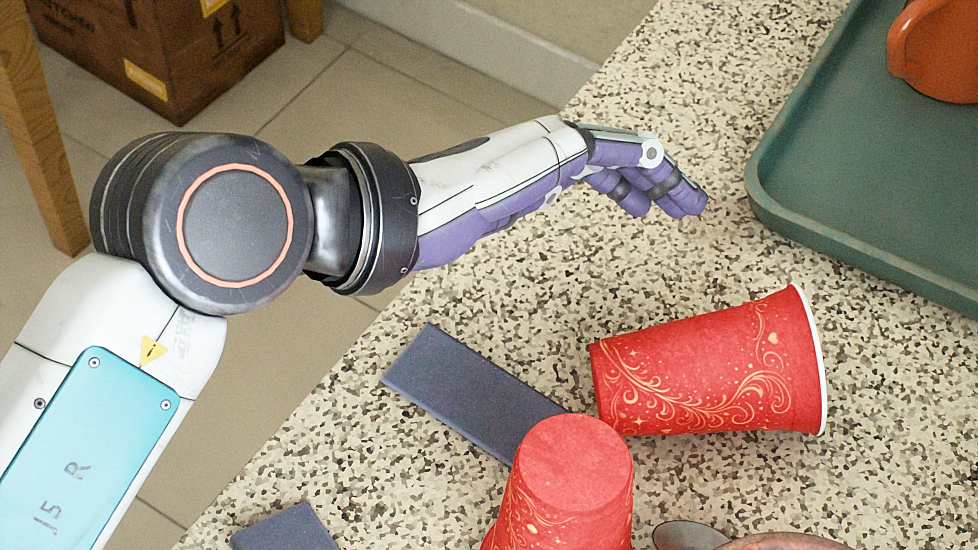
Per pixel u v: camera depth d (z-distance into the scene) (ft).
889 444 2.358
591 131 1.995
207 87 6.853
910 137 2.773
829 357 2.466
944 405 2.409
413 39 7.277
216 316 1.712
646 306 2.526
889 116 2.808
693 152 2.768
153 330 1.652
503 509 2.003
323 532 2.213
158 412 1.664
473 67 7.148
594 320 2.503
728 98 2.865
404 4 7.121
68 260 6.324
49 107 5.663
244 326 6.121
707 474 2.312
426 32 7.174
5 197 6.548
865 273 2.587
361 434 2.343
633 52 2.944
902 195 2.676
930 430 2.377
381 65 7.173
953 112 2.820
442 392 2.377
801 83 2.767
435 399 2.371
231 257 1.668
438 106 6.998
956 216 2.646
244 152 1.676
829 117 2.802
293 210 1.720
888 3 3.021
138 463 1.657
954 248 2.596
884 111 2.816
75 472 1.614
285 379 5.953
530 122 2.012
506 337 2.475
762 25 3.007
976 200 2.673
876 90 2.854
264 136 6.839
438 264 1.906
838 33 2.862
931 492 2.302
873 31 2.965
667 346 2.238
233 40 6.822
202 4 6.476
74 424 1.608
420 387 2.385
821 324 2.511
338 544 2.215
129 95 6.967
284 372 5.976
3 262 6.307
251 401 5.880
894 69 2.716
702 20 3.012
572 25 6.585
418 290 2.535
